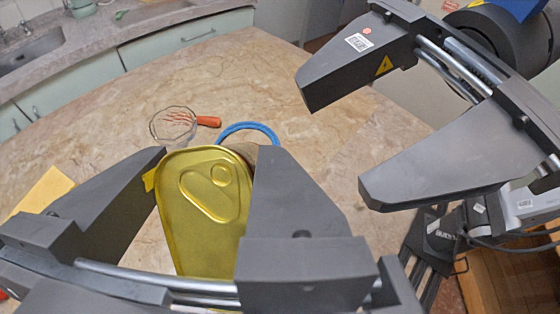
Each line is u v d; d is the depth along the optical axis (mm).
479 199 270
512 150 56
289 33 2017
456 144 66
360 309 306
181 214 108
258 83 651
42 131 455
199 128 516
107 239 68
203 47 773
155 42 732
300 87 107
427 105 1114
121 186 82
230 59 728
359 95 673
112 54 630
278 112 578
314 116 583
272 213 70
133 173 92
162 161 104
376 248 375
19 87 423
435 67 99
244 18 985
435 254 342
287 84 663
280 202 75
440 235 327
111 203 73
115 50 630
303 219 68
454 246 307
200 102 574
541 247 143
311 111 125
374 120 605
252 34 879
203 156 103
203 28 856
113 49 622
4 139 456
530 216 193
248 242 51
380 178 73
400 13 97
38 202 296
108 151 445
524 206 204
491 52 73
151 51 744
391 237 391
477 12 69
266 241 52
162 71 656
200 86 618
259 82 655
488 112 65
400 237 391
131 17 666
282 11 1737
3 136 449
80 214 64
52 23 668
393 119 620
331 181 461
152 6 747
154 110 540
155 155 109
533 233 153
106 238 68
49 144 432
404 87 1164
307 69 112
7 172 362
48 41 660
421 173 68
